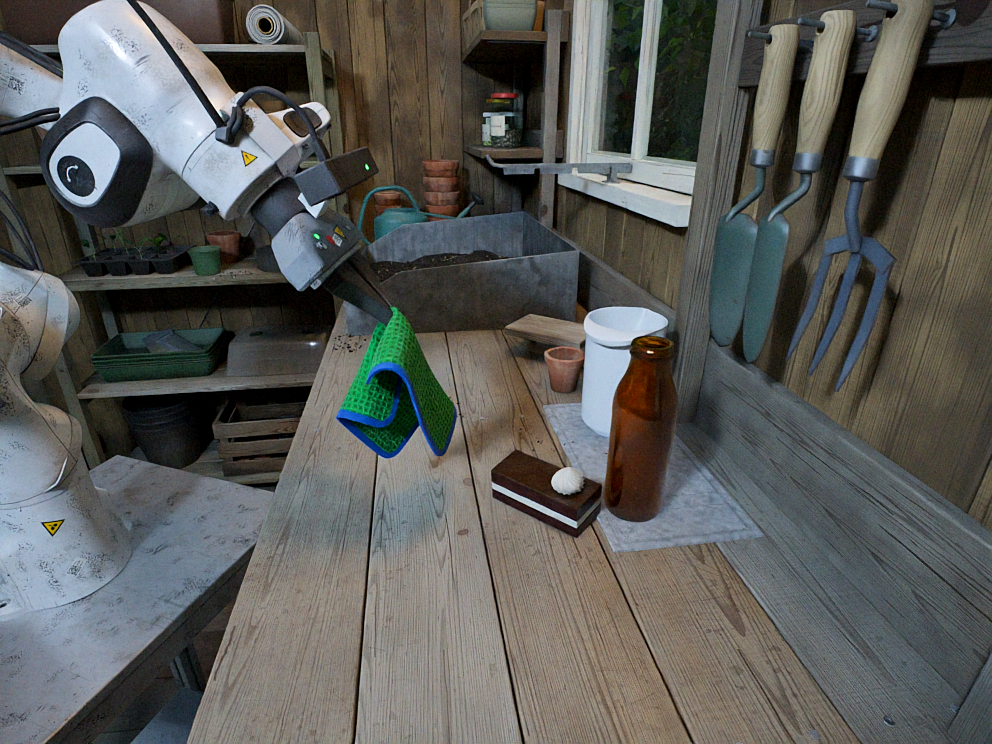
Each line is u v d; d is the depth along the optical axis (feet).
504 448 2.535
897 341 1.631
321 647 1.555
